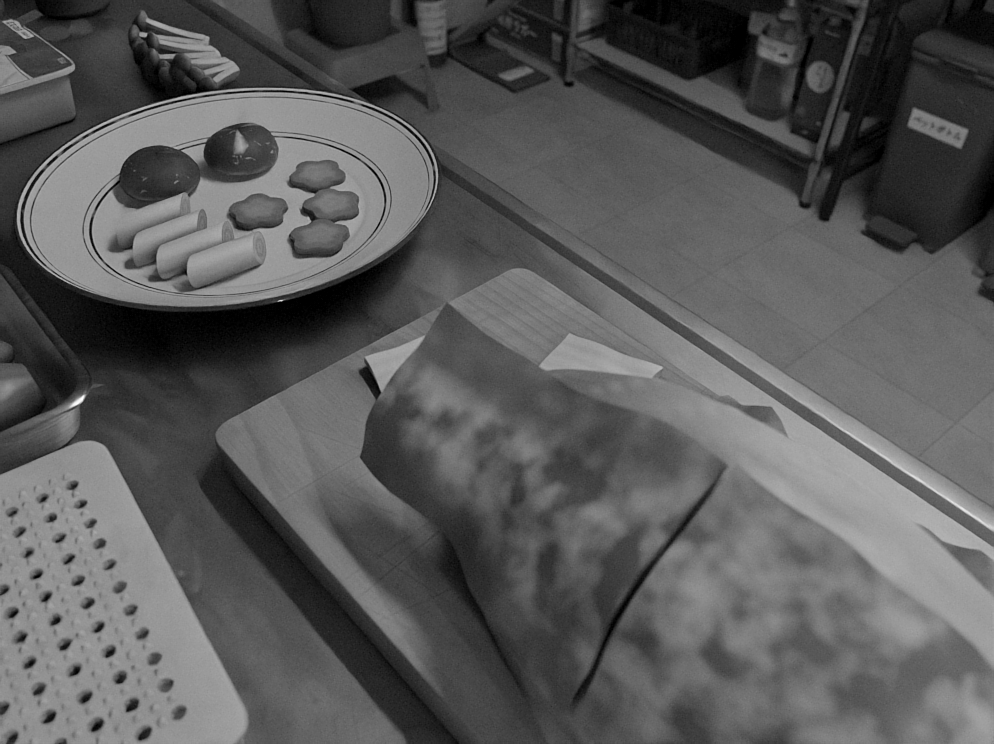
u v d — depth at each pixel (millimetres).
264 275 560
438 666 350
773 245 2087
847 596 260
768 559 268
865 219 2167
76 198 601
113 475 383
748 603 266
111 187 623
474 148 2401
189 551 417
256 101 691
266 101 691
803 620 260
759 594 266
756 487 282
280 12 2458
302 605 397
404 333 498
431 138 2437
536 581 311
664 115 2562
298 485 416
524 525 322
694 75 2433
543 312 514
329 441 437
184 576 407
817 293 1953
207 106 684
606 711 292
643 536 288
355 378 471
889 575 266
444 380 365
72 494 374
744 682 260
